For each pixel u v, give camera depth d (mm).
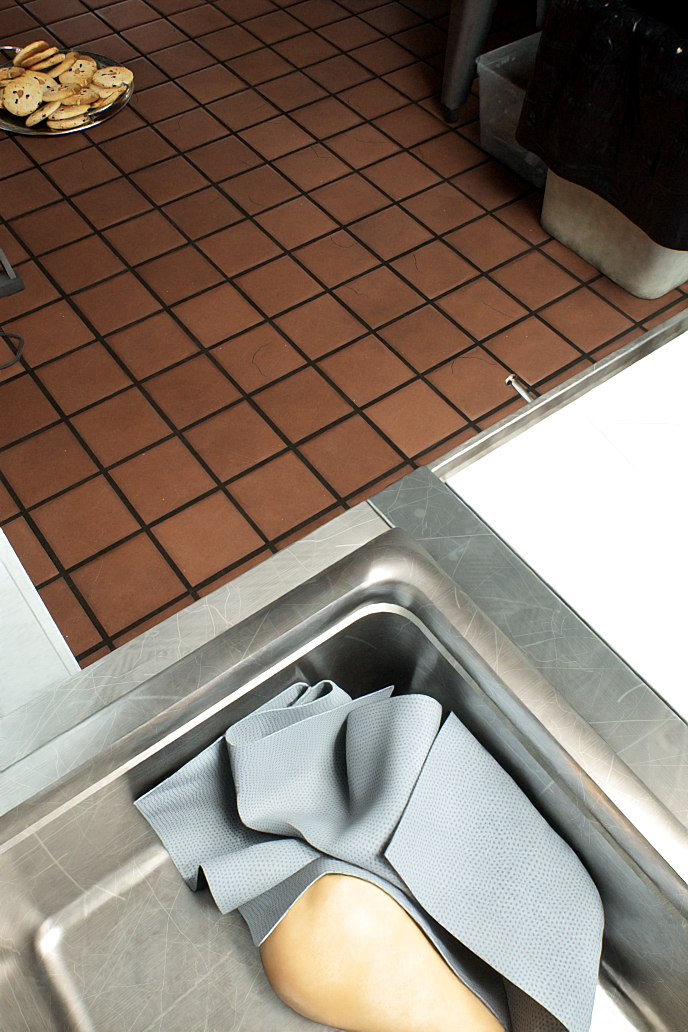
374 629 416
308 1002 338
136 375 1658
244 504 1489
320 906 345
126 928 399
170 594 1386
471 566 404
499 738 383
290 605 382
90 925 399
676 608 394
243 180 2018
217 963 391
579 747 347
